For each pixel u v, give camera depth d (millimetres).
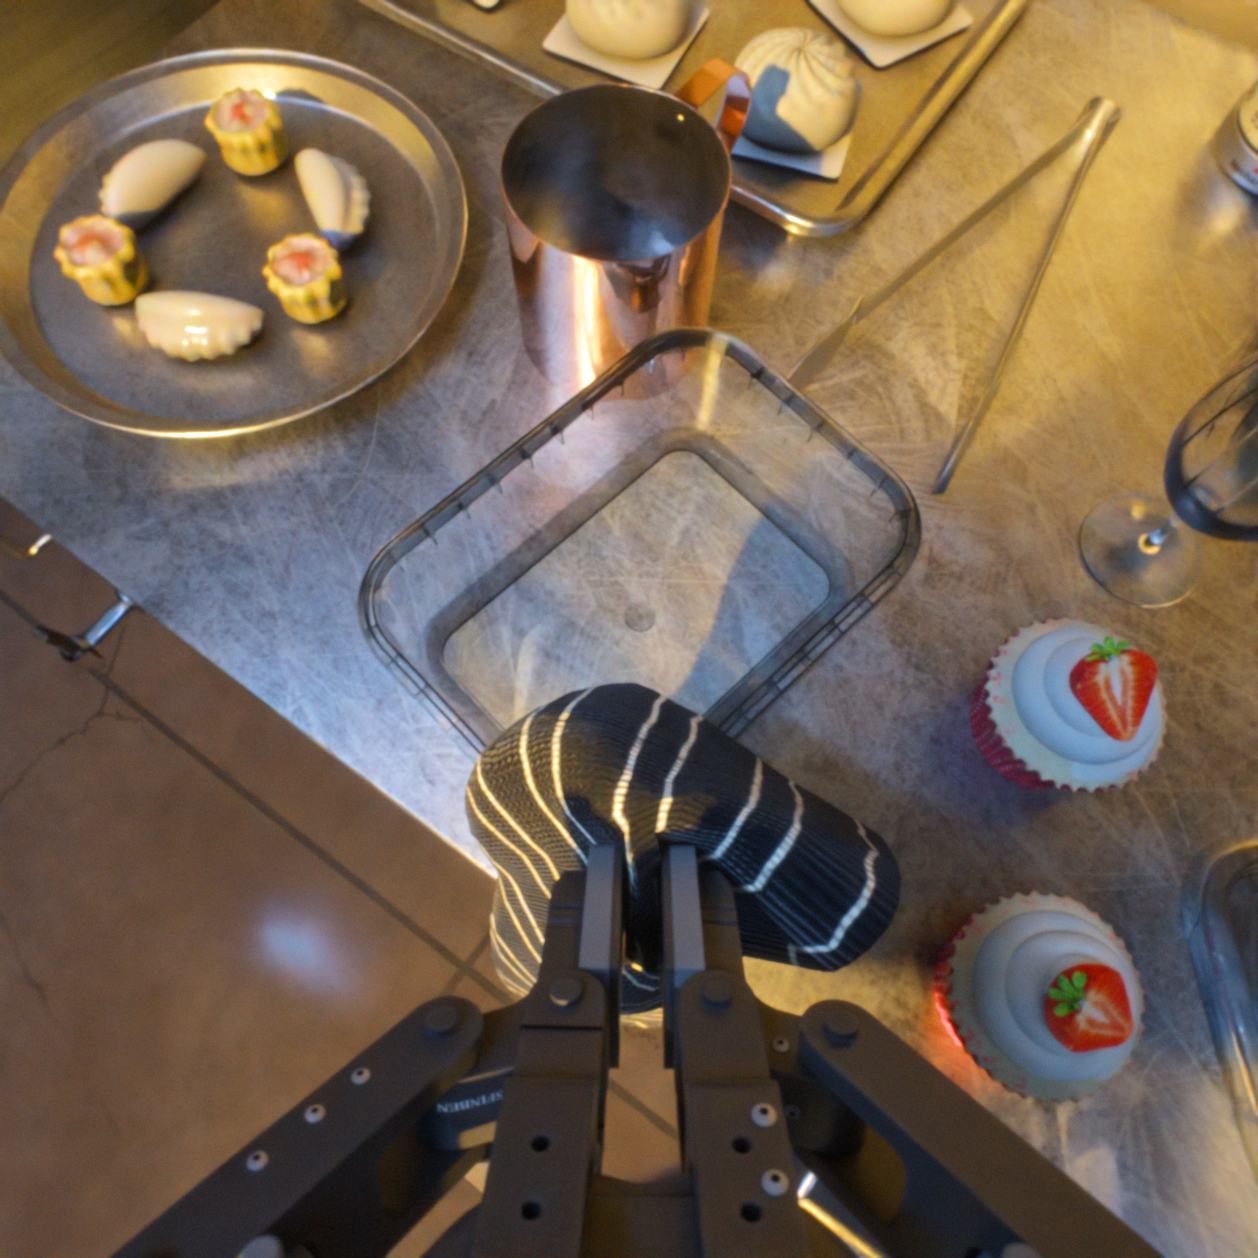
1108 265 471
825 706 391
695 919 164
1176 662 402
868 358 448
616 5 470
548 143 393
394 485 418
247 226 460
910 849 372
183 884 1172
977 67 494
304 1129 124
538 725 205
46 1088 1091
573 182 420
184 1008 1125
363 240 459
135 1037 1112
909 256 469
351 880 1182
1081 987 283
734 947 164
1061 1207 114
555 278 365
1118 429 439
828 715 389
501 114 491
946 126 498
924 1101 128
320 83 479
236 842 1191
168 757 1224
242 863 1183
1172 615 409
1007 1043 304
